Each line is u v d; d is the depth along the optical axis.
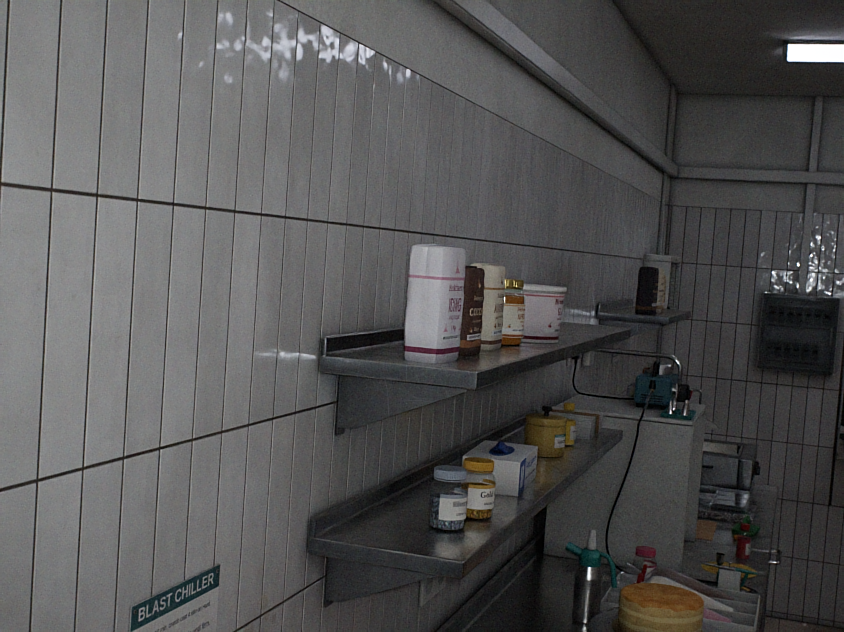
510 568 3.115
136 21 1.257
